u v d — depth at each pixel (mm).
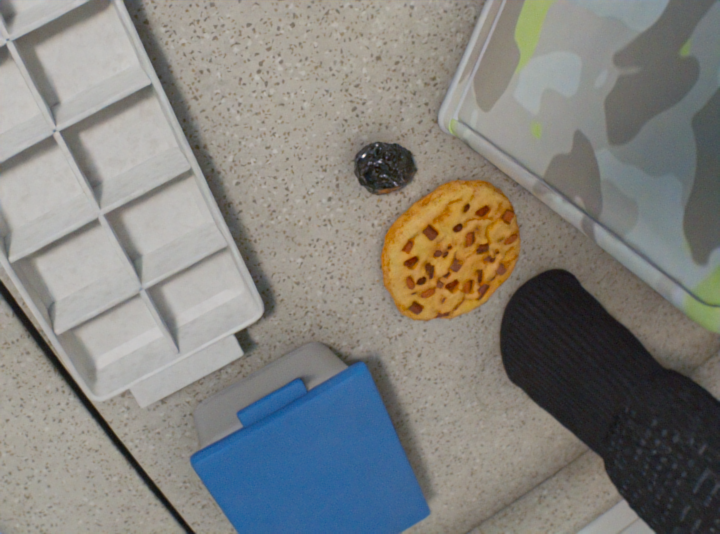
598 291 600
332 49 468
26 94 422
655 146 352
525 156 431
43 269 458
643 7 372
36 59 417
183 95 452
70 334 476
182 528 563
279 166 484
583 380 505
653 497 450
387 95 488
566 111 404
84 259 463
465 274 535
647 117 359
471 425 608
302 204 497
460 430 606
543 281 565
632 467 463
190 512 557
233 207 484
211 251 457
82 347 482
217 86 456
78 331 478
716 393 647
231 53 451
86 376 475
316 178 493
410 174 489
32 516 520
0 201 437
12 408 487
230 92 459
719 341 676
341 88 478
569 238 572
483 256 535
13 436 494
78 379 455
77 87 429
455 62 494
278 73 463
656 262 348
